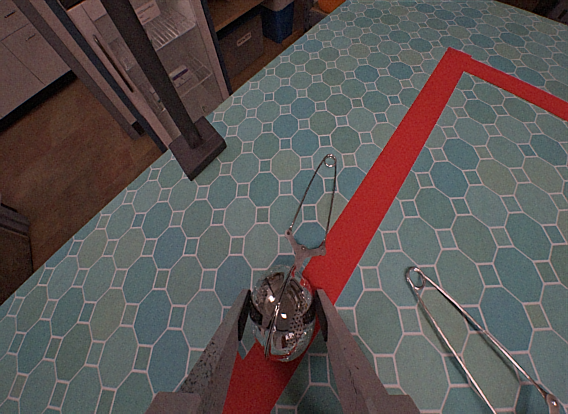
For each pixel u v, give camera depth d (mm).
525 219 156
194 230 190
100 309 167
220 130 248
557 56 239
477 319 132
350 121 228
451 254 152
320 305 113
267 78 284
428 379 122
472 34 278
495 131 198
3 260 941
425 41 282
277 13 1268
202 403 55
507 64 242
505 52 253
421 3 334
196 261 176
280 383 131
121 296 170
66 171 1406
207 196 205
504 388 114
